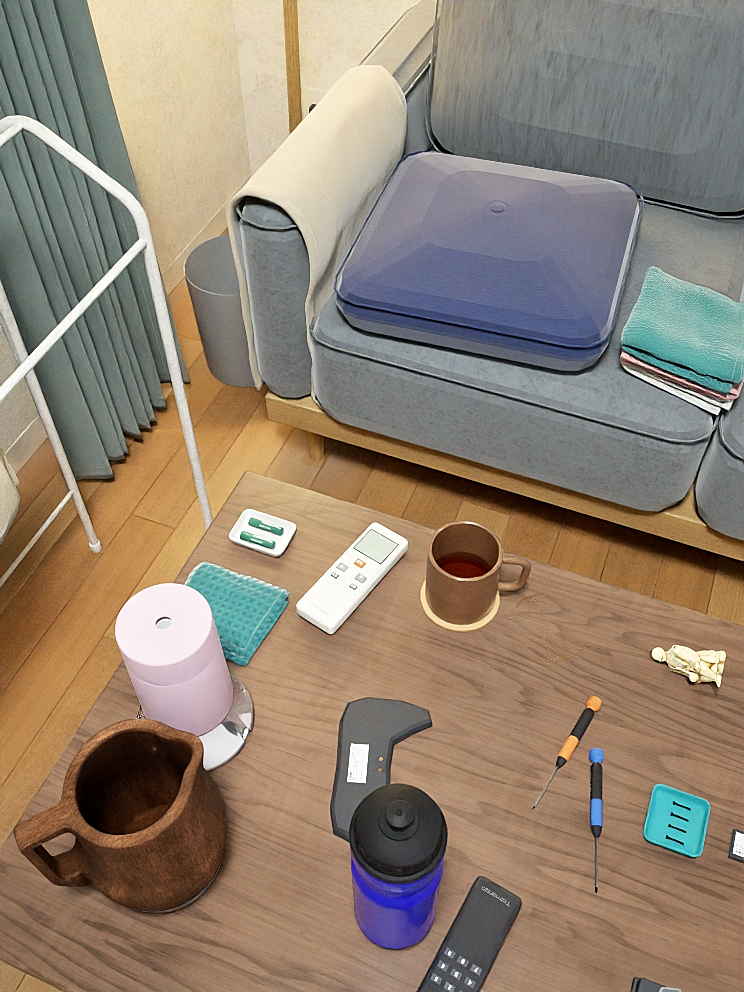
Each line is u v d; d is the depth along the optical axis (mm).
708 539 1455
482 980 802
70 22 1318
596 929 847
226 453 1780
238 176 2222
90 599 1571
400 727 960
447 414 1428
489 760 950
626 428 1310
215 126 2055
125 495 1714
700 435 1310
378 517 1148
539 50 1466
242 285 1434
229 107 2087
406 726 960
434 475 1746
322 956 833
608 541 1650
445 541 1042
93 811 828
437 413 1435
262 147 2209
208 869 812
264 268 1378
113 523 1673
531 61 1481
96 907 858
